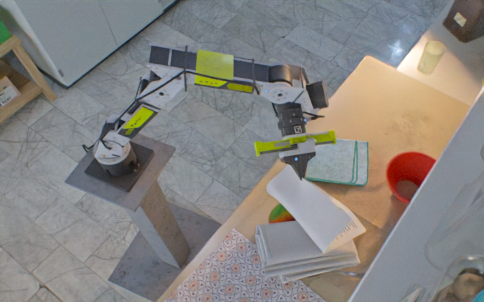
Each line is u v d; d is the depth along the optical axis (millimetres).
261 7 2707
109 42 2332
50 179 2069
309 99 852
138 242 1890
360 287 448
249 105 2304
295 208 910
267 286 946
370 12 2686
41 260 1862
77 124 2237
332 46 2532
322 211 888
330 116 1189
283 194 933
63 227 1941
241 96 2335
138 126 925
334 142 915
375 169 1100
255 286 946
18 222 1953
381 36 2577
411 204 498
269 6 2713
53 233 1927
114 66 2447
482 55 1365
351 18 2657
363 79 1259
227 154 2143
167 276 1813
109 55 2476
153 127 2228
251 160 2126
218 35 2578
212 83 805
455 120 1183
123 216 1970
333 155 1113
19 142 2179
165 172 2090
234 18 2655
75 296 1784
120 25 2331
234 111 2283
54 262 1858
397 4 2725
